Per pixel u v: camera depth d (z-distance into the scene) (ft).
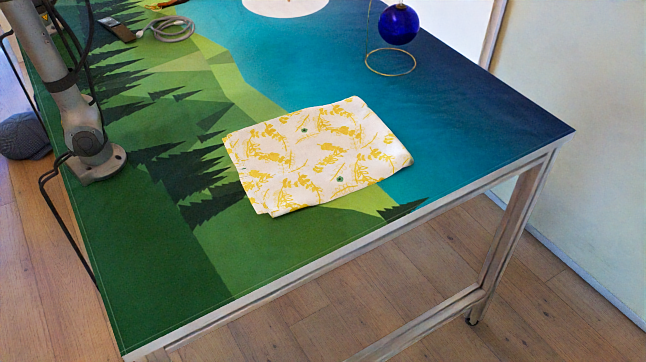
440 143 3.465
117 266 2.754
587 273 5.813
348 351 5.307
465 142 3.471
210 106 3.777
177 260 2.781
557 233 5.995
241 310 2.766
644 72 4.380
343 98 3.840
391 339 4.628
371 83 3.979
